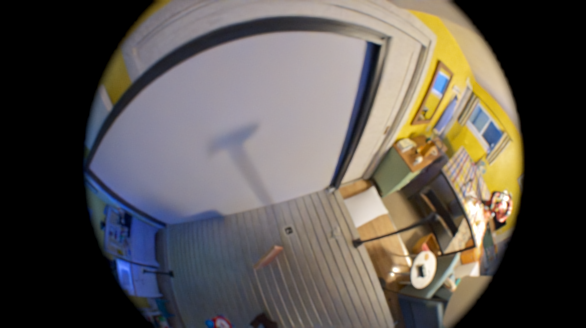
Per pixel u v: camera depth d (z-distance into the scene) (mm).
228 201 694
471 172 982
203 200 605
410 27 334
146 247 816
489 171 879
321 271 635
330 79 340
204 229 747
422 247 1082
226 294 488
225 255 660
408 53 553
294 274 625
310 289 564
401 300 768
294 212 868
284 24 169
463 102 1303
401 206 1725
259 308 463
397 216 1637
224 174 510
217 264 612
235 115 337
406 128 1256
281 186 742
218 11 194
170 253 561
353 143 571
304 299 522
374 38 213
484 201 433
